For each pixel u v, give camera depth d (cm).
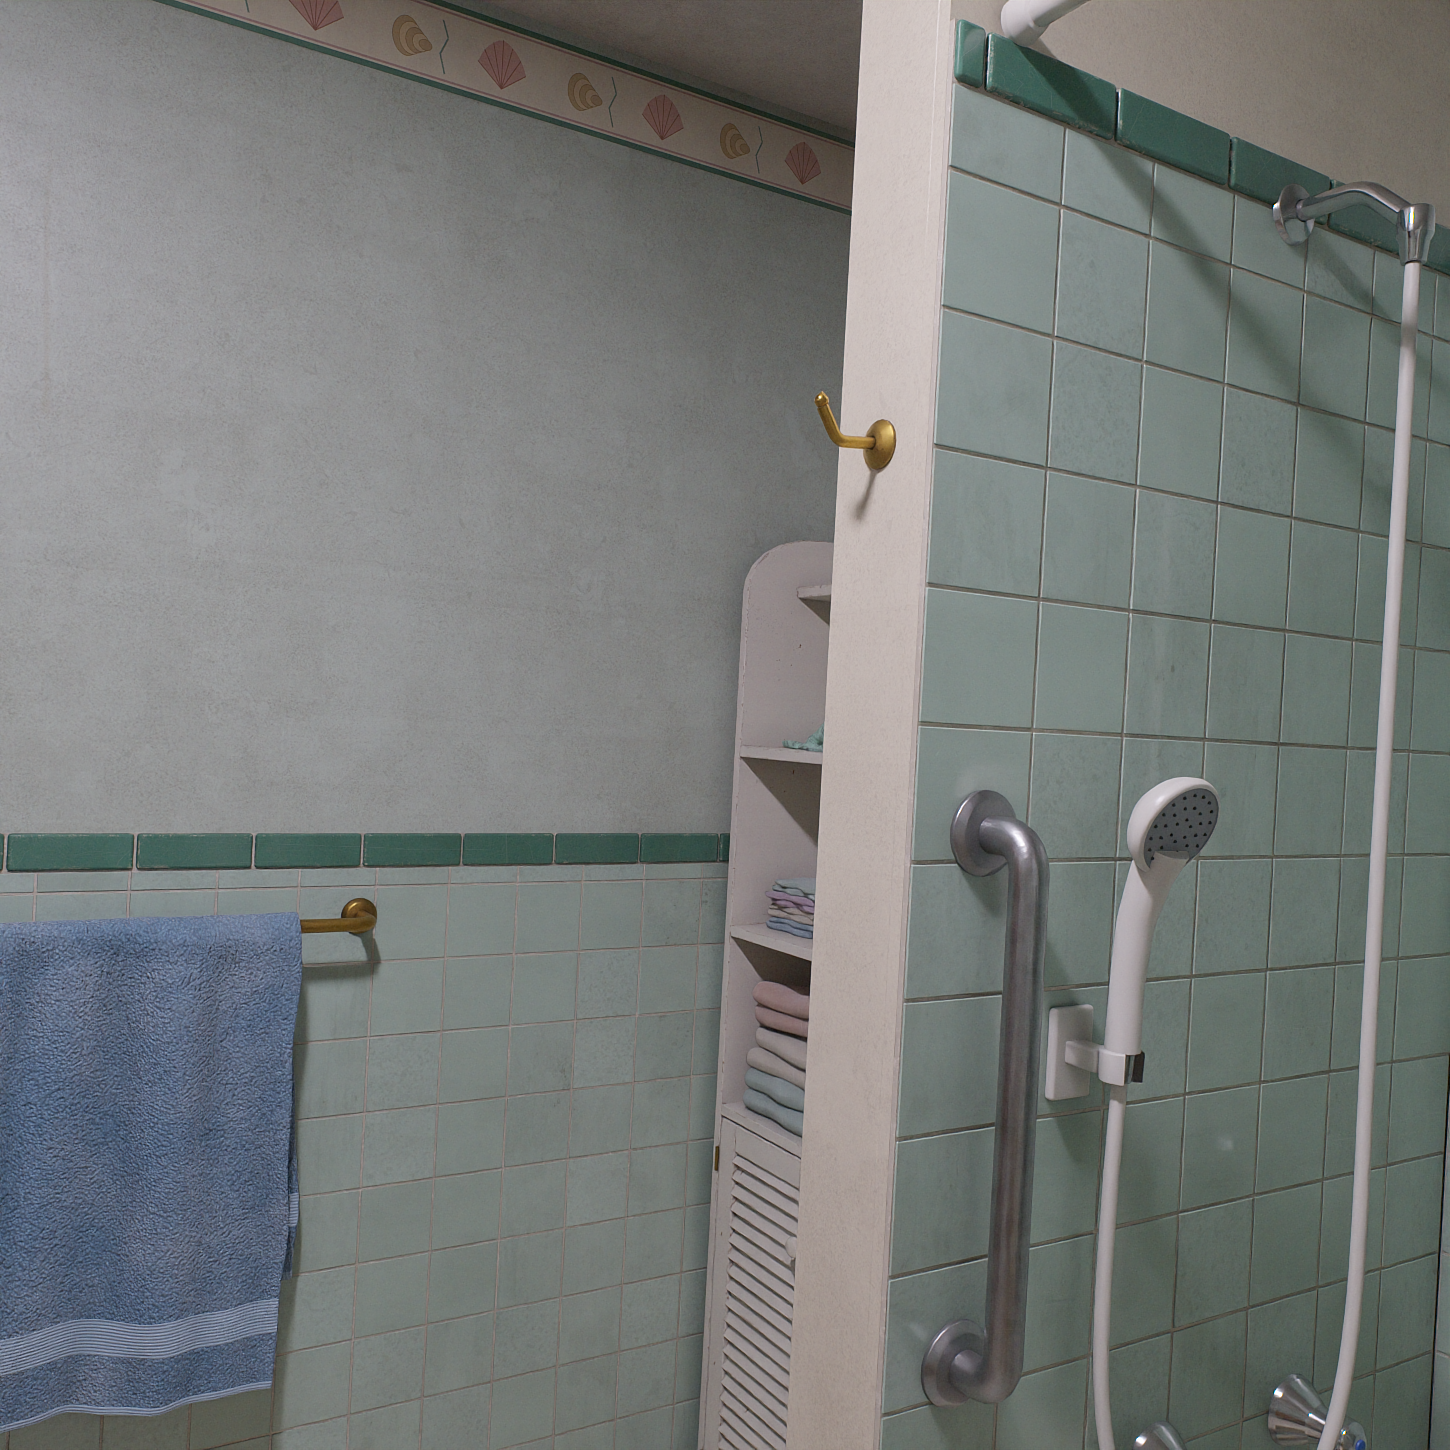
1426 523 140.3
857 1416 107.2
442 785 197.1
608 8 196.8
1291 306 127.2
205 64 176.6
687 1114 220.5
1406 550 138.5
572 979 208.6
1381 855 115.7
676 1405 221.3
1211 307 121.2
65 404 169.1
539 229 202.4
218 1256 172.3
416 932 195.0
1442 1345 145.4
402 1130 194.8
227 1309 172.9
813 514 231.1
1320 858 132.5
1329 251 130.1
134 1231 167.2
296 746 185.7
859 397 112.9
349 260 187.4
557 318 204.5
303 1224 187.6
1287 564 128.1
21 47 165.2
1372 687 136.1
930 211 105.8
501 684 201.5
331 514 187.2
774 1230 205.1
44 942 160.6
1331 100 130.7
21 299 166.1
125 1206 167.7
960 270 105.2
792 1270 201.3
